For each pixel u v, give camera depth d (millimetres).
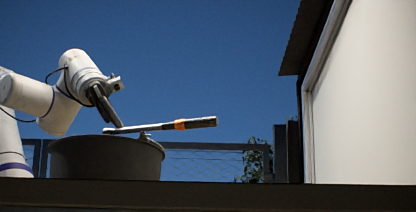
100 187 722
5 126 2041
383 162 1617
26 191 723
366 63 1804
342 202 710
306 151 2669
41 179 727
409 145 1405
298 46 3723
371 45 1747
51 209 726
